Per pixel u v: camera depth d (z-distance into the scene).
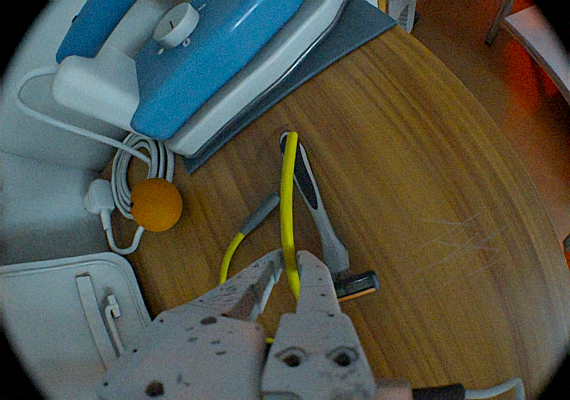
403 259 0.135
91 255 0.186
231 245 0.172
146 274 0.221
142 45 0.185
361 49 0.158
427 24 0.888
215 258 0.187
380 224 0.143
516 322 0.099
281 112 0.177
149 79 0.134
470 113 0.125
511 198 0.111
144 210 0.161
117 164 0.255
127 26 0.155
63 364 0.106
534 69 0.653
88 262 0.178
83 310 0.151
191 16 0.116
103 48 0.114
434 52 0.873
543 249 0.097
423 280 0.129
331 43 0.163
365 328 0.139
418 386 0.118
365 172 0.150
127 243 0.239
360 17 0.156
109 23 0.086
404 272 0.134
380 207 0.144
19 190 0.166
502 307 0.105
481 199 0.120
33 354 0.087
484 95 0.777
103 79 0.105
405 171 0.140
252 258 0.174
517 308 0.100
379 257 0.141
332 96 0.163
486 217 0.117
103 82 0.105
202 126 0.168
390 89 0.147
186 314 0.051
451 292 0.121
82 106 0.103
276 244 0.168
